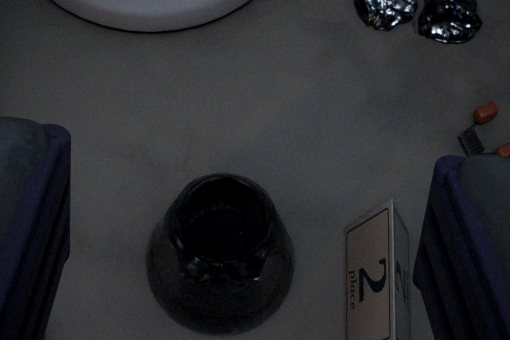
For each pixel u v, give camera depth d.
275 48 0.593
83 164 0.561
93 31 0.591
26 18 0.591
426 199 0.565
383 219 0.517
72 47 0.586
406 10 0.603
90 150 0.565
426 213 0.110
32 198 0.093
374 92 0.587
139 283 0.540
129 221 0.551
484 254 0.092
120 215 0.552
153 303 0.536
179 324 0.533
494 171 0.103
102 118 0.572
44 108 0.572
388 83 0.589
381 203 0.563
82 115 0.572
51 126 0.105
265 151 0.570
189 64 0.586
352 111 0.582
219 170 0.565
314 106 0.581
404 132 0.579
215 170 0.564
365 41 0.598
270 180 0.564
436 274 0.104
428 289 0.107
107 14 0.578
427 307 0.106
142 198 0.556
